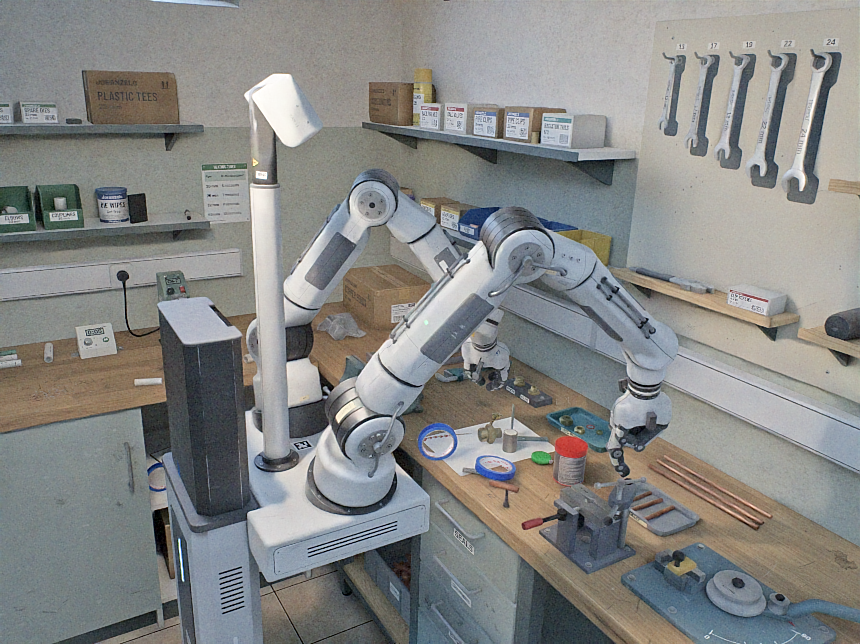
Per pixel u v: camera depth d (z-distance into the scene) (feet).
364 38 8.960
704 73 5.189
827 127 4.558
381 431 3.853
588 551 4.649
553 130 6.174
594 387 6.949
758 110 4.953
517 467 5.707
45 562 6.879
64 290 7.903
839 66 4.439
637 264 6.117
